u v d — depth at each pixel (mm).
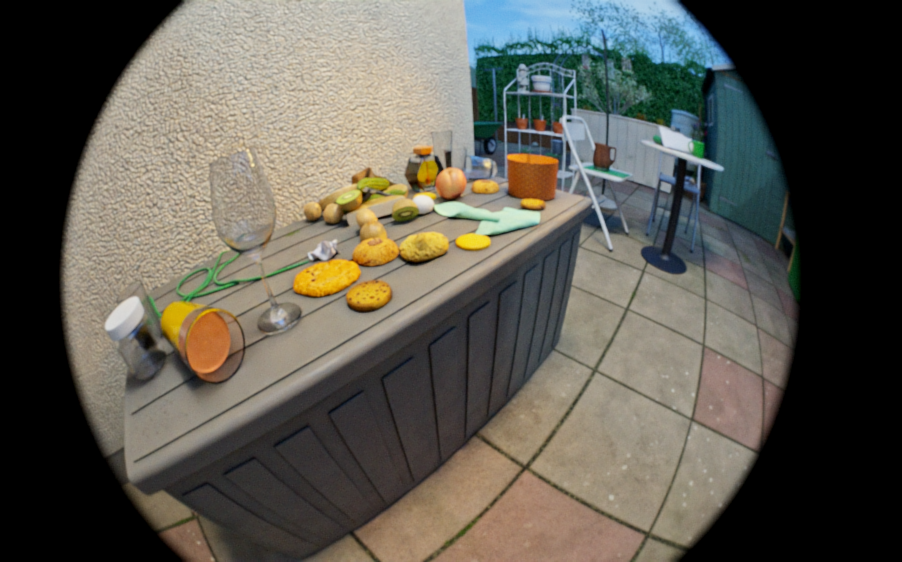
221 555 371
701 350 875
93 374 359
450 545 508
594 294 1310
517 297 629
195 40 346
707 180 2858
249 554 411
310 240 618
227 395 264
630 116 4620
